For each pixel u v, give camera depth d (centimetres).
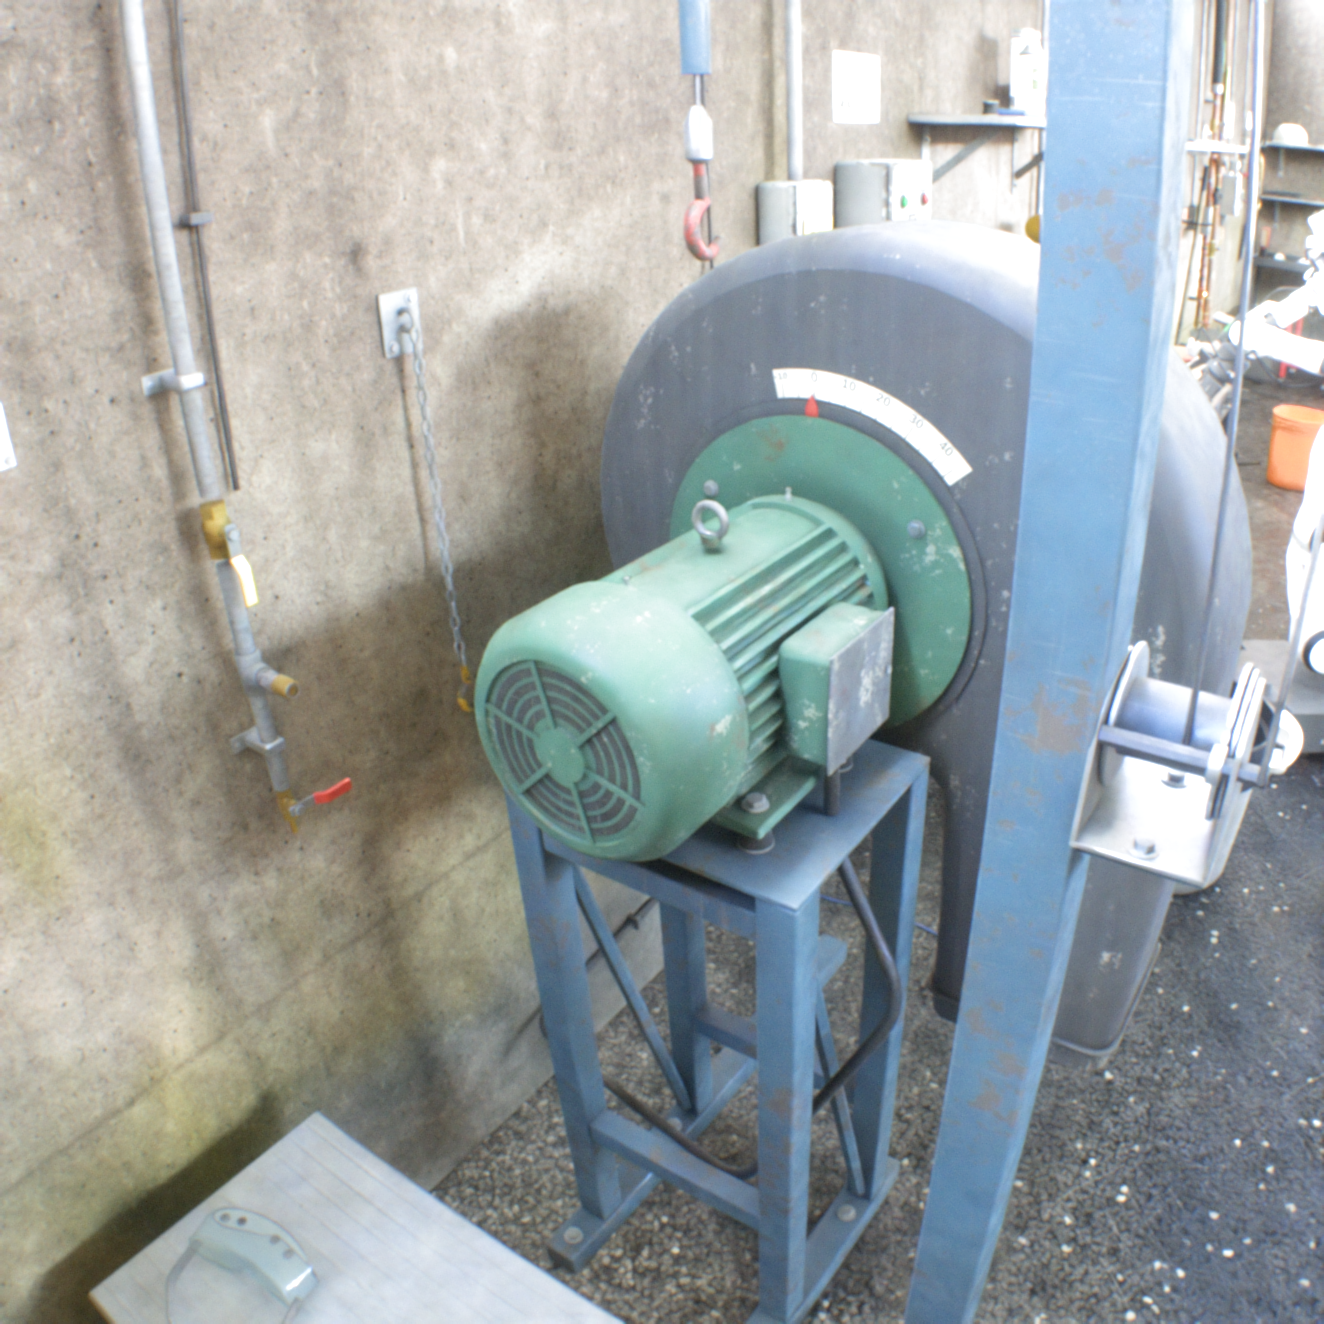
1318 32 650.1
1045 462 63.7
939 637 126.0
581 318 153.9
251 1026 130.7
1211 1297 146.0
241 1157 132.8
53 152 85.1
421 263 126.7
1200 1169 168.9
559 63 136.1
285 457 117.5
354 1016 147.1
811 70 187.8
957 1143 93.3
